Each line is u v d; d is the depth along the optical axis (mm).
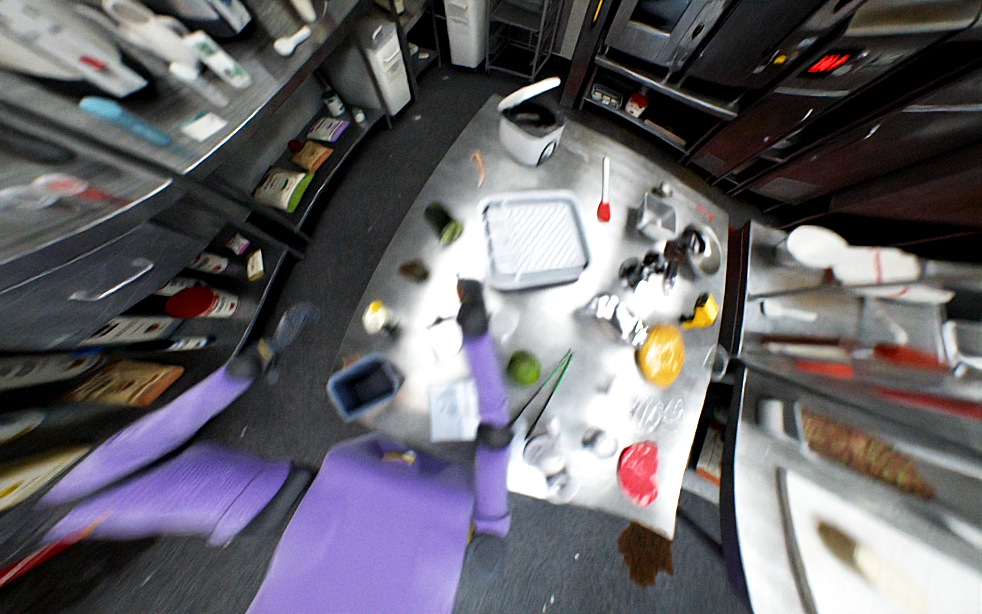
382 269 842
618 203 952
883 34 1250
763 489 705
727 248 961
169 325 1257
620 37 1418
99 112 813
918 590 646
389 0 1309
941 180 1525
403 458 563
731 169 1867
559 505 1426
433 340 804
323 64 1540
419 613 382
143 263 854
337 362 766
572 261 842
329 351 1573
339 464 465
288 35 1046
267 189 1407
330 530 404
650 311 864
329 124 1594
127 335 1175
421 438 734
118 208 792
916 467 709
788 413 686
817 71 1339
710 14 1282
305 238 1618
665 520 697
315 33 1065
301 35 1037
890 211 1685
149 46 902
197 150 868
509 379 791
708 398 1384
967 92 1380
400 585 390
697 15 1269
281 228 1741
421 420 747
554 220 871
